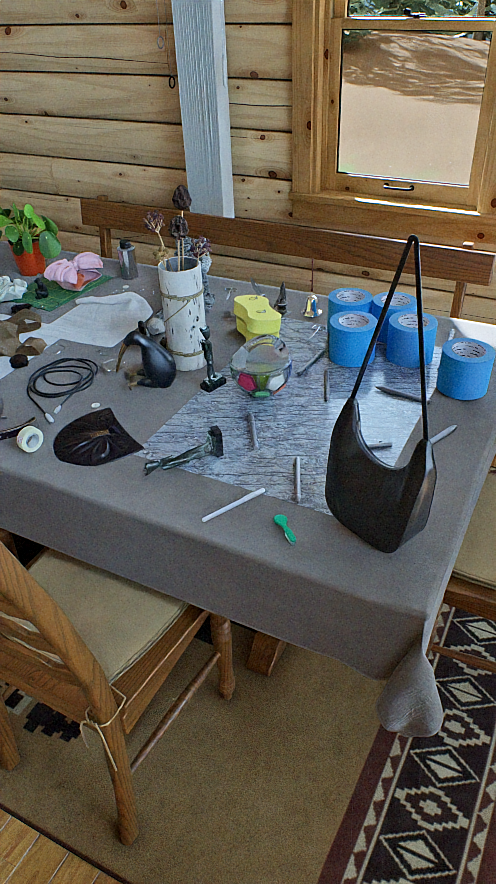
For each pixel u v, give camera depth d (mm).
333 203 2529
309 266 2790
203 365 1716
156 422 1522
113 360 1764
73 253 2402
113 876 1435
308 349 1778
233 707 1760
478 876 1412
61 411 1572
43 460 1418
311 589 1141
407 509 1077
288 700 1772
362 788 1576
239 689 1803
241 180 2708
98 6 2550
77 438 1461
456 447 1410
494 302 2515
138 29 2543
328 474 1197
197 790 1584
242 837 1495
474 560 1481
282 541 1201
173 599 1417
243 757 1648
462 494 1279
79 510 1346
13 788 1599
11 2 2706
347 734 1688
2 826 1533
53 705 1327
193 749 1668
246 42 2379
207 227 2486
